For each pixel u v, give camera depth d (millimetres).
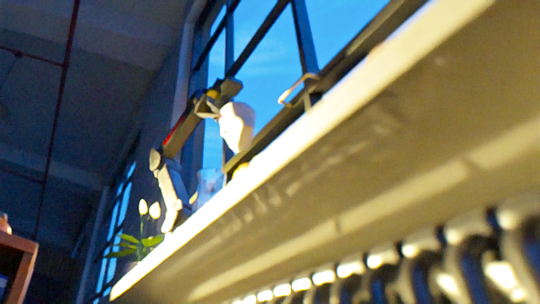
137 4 3134
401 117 357
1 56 4180
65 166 5564
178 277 876
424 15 312
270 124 1151
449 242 342
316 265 628
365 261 422
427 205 437
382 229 498
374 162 412
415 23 319
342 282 418
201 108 1015
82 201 6417
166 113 2400
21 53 3549
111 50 3275
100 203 4940
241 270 737
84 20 3146
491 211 315
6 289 916
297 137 443
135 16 3230
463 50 293
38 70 4166
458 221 335
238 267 731
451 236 336
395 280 374
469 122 339
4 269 1073
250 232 612
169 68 2805
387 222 484
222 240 665
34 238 7654
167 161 1196
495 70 297
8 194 7214
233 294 850
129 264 1384
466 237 315
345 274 428
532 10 259
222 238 659
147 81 3776
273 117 1160
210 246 698
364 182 440
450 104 331
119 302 1225
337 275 456
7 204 7641
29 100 4652
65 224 7488
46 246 8975
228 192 586
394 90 338
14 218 7974
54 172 5487
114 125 4503
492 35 279
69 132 4920
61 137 5073
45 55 3948
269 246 628
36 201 7048
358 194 460
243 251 672
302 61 1089
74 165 5549
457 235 332
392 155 396
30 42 3869
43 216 7527
